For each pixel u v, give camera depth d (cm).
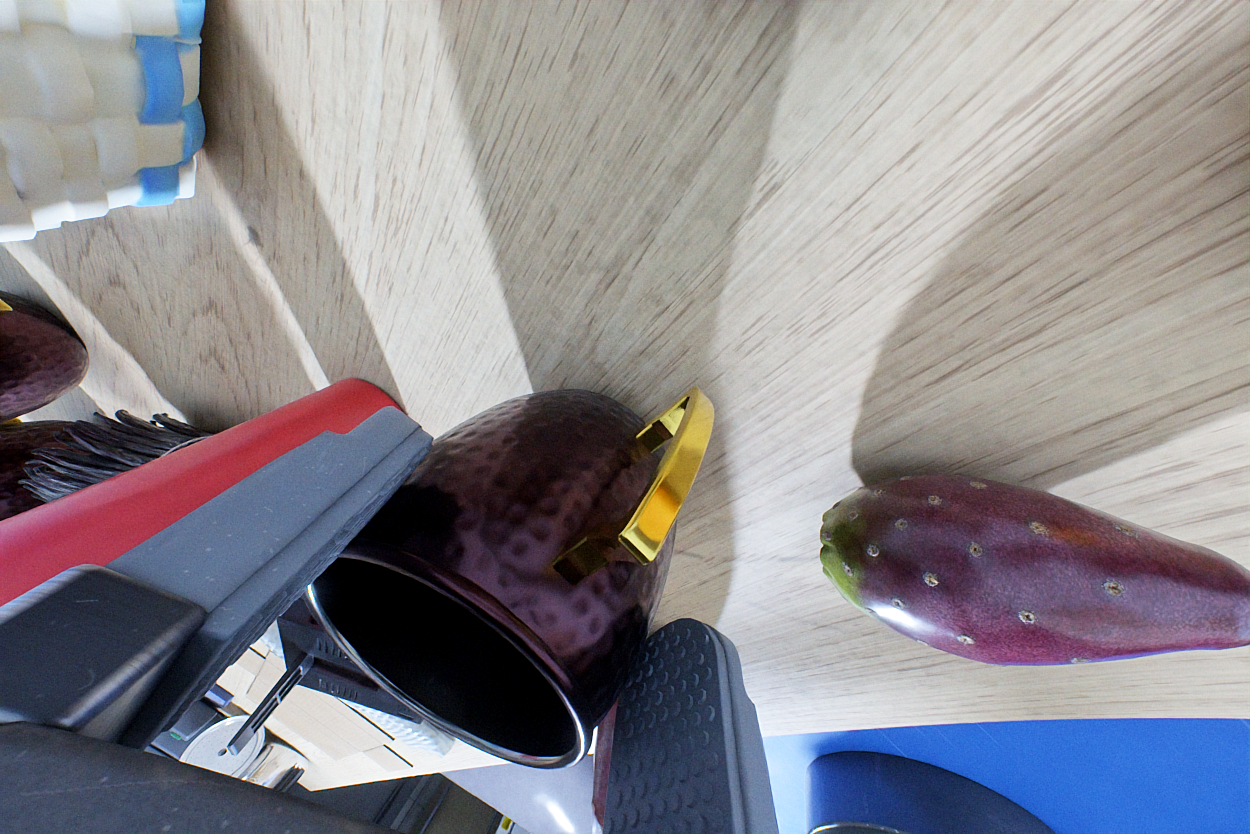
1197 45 8.5
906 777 31.3
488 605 8.0
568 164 13.2
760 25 10.2
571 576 9.0
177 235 21.6
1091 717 16.9
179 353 27.5
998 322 11.4
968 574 10.4
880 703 21.0
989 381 12.2
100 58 12.9
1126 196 9.6
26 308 28.7
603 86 11.9
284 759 97.7
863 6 9.5
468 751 52.6
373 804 253.6
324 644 30.4
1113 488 12.6
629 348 15.8
